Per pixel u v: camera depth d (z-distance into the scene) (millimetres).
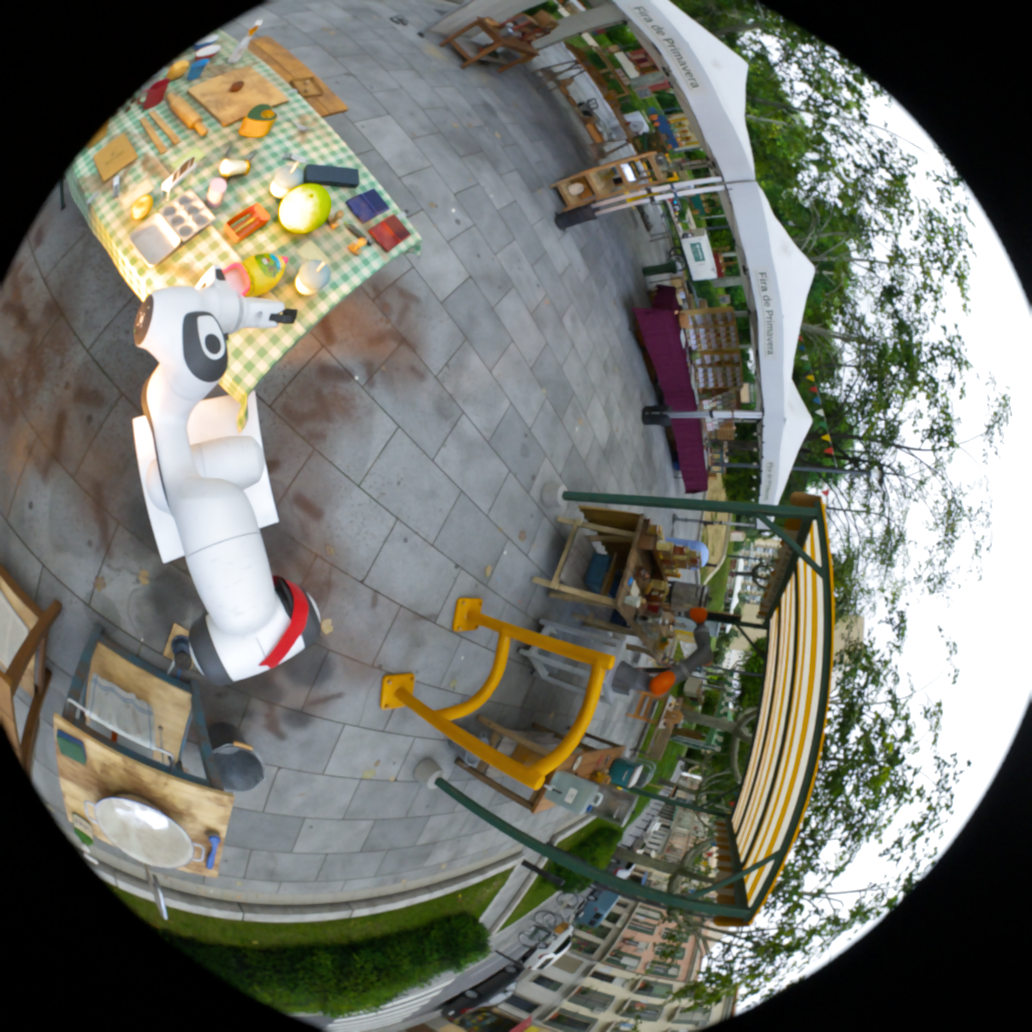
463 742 1418
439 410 2009
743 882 825
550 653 2746
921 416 4177
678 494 7267
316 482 1459
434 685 2092
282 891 884
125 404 697
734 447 12797
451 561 2170
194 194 332
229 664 317
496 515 2480
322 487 1485
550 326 2870
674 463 6537
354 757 1585
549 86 2647
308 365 1356
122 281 516
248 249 542
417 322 1808
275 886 866
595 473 3701
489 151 2016
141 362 721
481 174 2000
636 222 5109
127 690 585
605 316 3802
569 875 3755
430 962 1067
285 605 389
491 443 2387
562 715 3634
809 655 1541
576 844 4976
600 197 2654
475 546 2333
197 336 277
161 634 847
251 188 471
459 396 2122
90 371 515
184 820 332
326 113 663
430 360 1917
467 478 2233
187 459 344
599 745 4962
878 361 5189
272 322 461
